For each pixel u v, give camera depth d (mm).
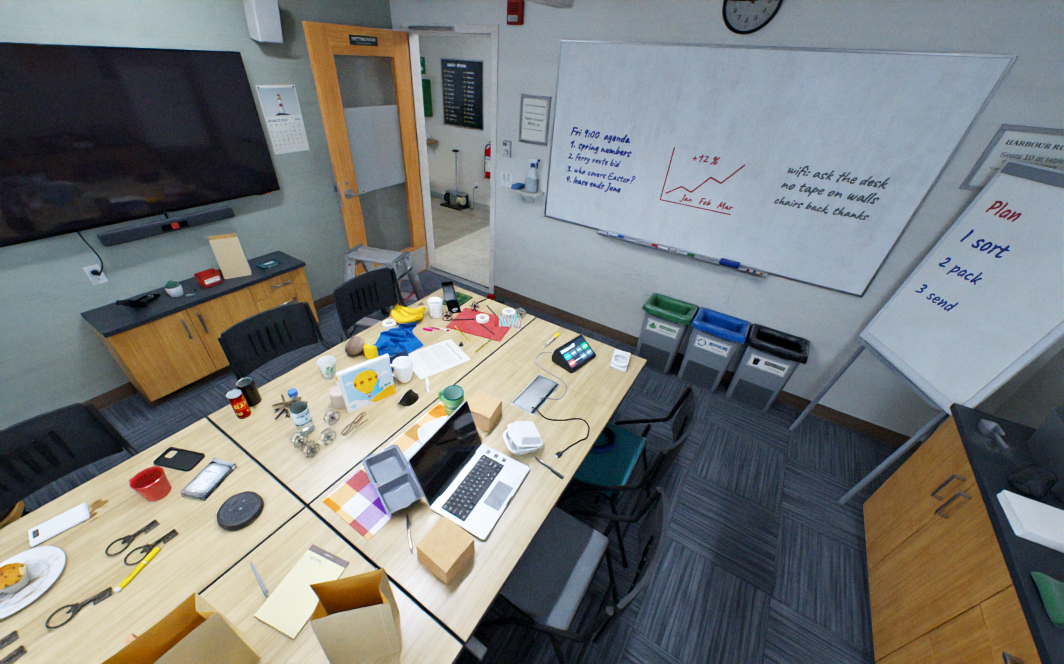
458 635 1056
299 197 3166
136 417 2544
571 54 2634
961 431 1616
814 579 1929
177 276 2674
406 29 3223
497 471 1462
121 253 2395
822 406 2808
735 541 2066
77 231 2155
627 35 2426
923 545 1590
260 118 2747
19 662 967
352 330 3144
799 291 2557
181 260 2660
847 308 2456
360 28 2903
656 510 1317
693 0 2184
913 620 1478
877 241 2218
